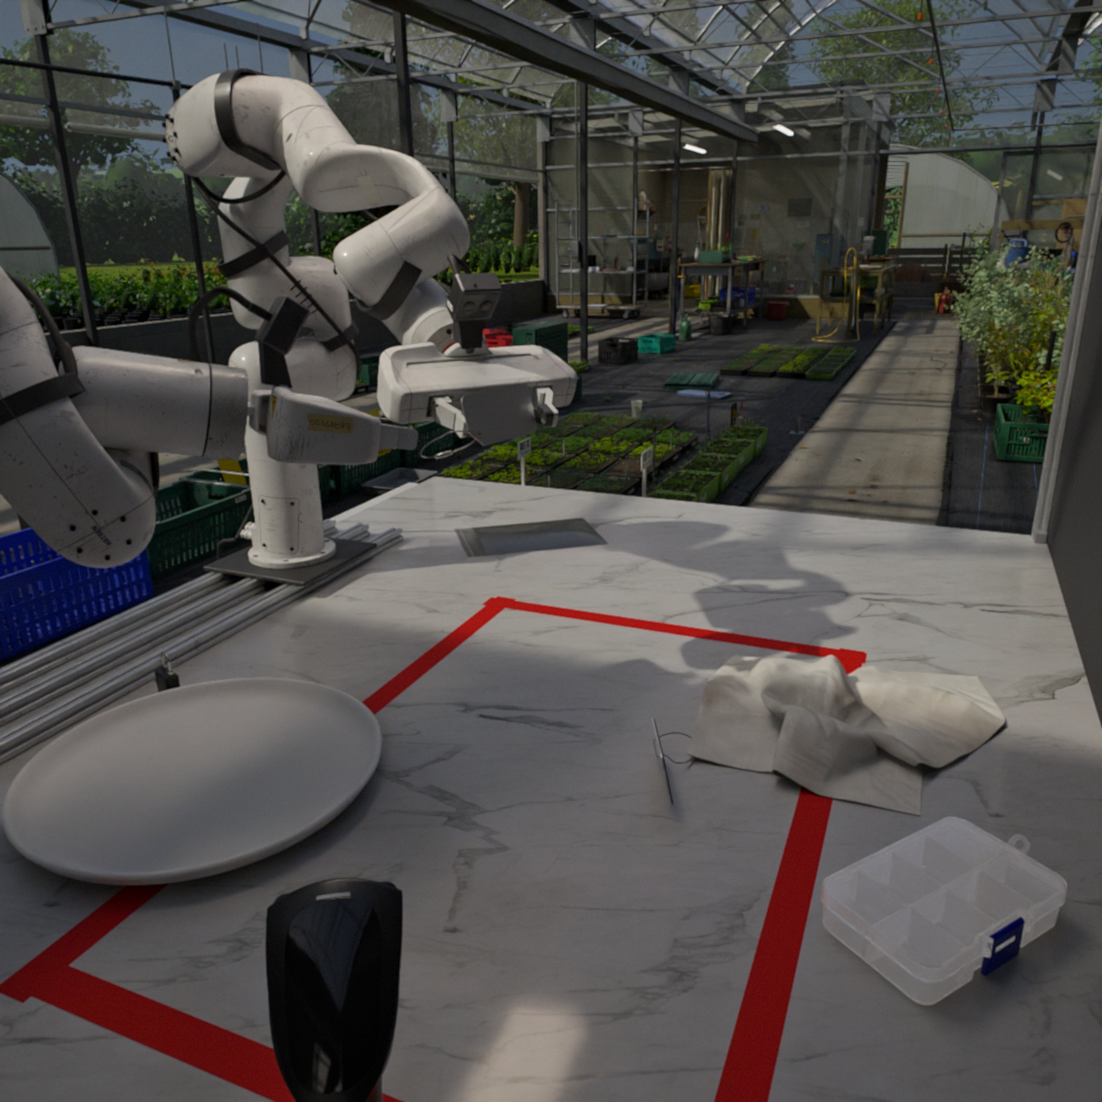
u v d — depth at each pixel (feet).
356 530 4.826
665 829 2.462
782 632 3.671
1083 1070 1.739
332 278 4.059
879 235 49.902
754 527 4.992
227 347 28.652
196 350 2.419
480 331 2.930
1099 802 2.552
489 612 3.906
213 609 3.911
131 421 2.203
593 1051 1.794
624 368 28.556
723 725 2.972
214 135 3.221
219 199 3.669
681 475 14.508
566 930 2.108
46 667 3.412
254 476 4.154
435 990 1.945
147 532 2.215
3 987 1.969
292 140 3.204
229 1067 1.769
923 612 3.844
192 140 3.355
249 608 3.814
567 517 5.219
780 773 2.688
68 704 3.040
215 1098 1.707
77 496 2.078
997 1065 1.752
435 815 2.536
